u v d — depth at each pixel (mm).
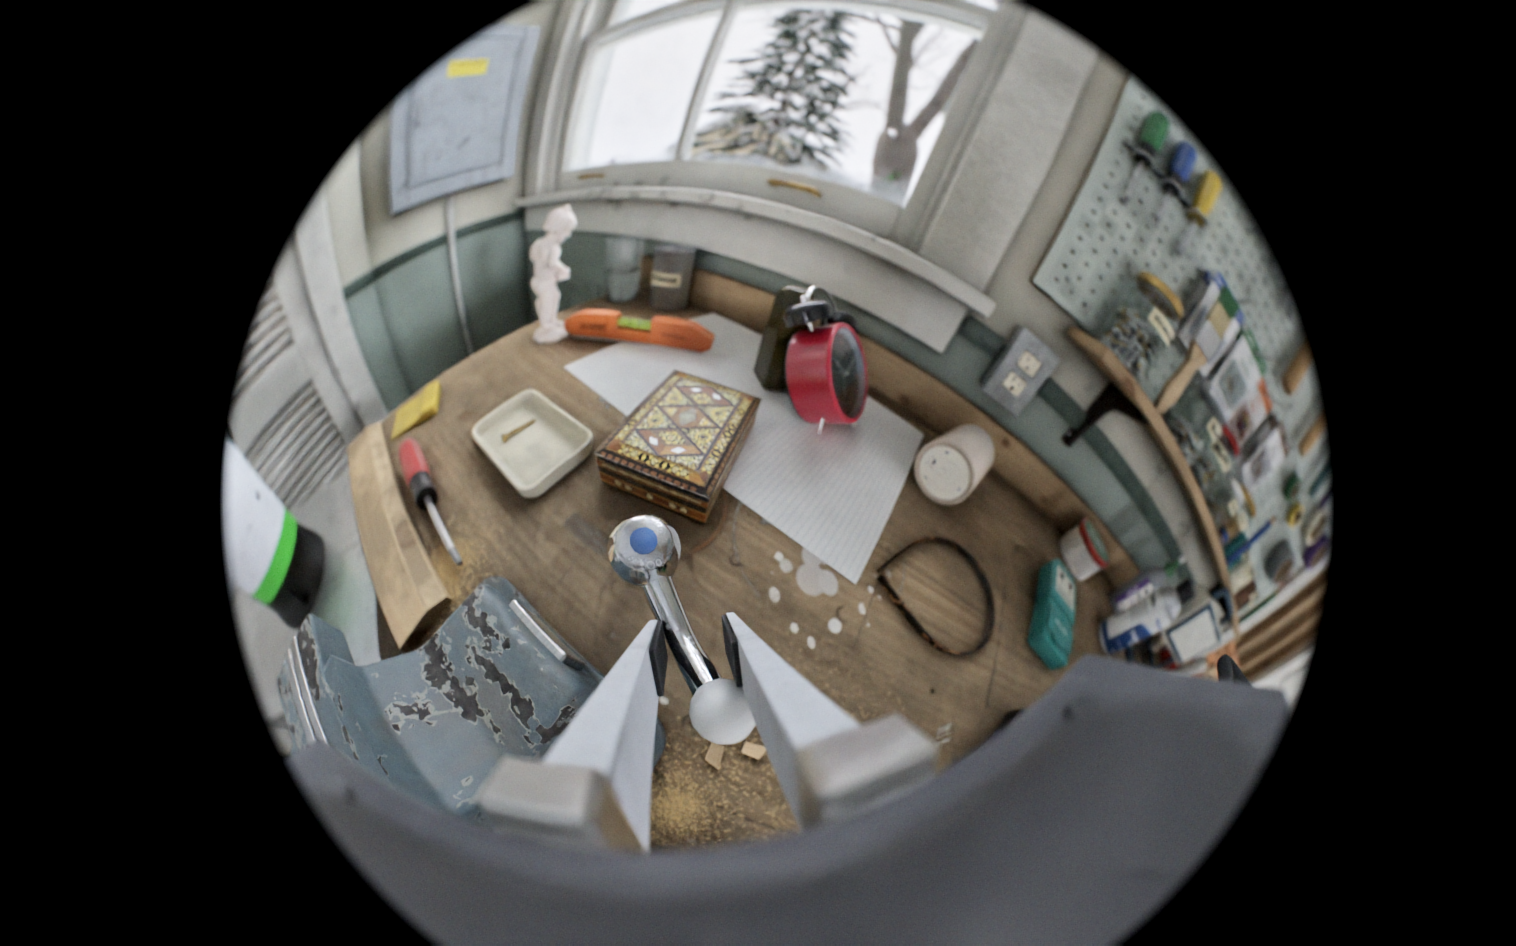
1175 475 239
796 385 302
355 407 257
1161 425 167
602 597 193
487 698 80
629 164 360
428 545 155
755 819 132
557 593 183
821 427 314
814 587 244
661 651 101
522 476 218
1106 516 376
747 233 383
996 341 339
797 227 350
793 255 384
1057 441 373
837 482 319
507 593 157
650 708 71
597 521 224
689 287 488
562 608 178
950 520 340
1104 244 145
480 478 206
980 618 268
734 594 223
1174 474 240
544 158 322
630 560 117
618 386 319
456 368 269
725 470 255
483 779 52
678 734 156
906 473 364
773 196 359
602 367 333
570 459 229
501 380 279
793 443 336
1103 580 399
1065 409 332
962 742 187
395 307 279
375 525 121
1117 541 369
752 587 230
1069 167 107
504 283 594
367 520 117
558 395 289
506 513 199
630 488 238
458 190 214
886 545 290
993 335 337
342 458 261
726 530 253
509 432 232
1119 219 105
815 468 322
